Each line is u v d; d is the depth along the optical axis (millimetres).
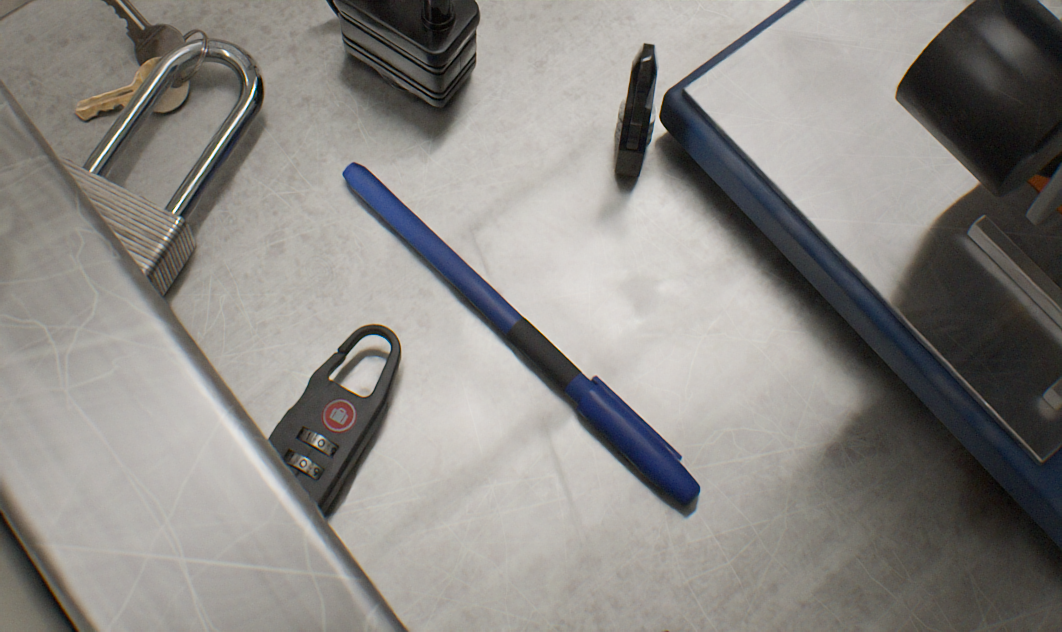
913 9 582
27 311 251
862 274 531
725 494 529
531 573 515
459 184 580
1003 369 516
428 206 576
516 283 562
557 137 591
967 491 531
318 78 600
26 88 595
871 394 546
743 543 521
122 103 588
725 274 566
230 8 614
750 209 560
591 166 585
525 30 612
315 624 229
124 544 234
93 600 230
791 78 566
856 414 543
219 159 565
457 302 558
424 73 573
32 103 592
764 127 557
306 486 512
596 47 609
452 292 560
